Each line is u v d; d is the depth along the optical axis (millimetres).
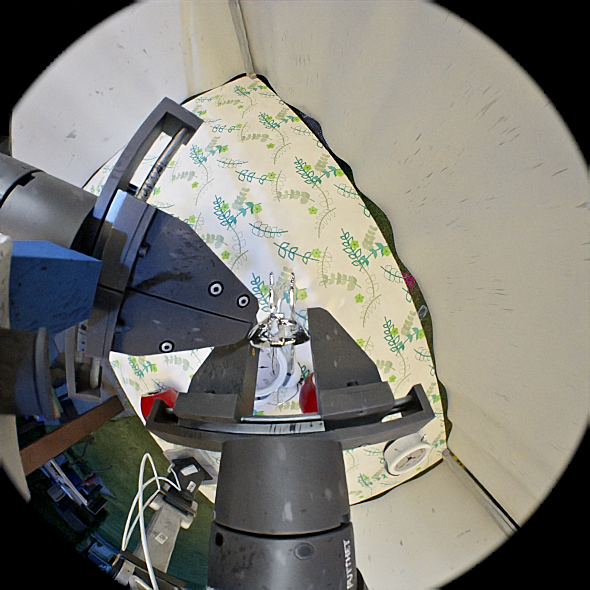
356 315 348
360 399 75
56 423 1311
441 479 284
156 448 1121
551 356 73
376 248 344
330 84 207
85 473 1313
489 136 74
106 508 1312
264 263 355
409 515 229
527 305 108
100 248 52
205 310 95
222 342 106
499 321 161
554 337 71
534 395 89
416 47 54
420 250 268
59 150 207
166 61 200
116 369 381
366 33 72
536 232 70
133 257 57
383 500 332
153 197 367
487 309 180
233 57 278
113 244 50
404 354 344
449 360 288
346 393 79
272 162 351
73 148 242
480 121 71
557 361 63
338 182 345
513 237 100
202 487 376
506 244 112
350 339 115
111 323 59
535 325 99
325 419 76
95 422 805
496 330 170
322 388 90
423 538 139
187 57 214
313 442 59
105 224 50
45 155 175
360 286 347
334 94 215
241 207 356
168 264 72
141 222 54
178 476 296
